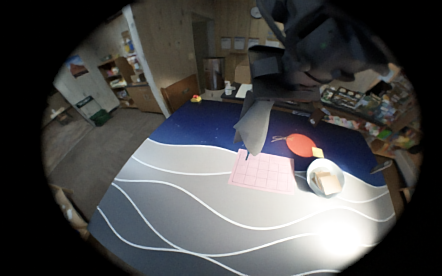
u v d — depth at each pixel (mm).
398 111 828
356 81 1160
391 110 597
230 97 1084
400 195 822
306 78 87
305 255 226
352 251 187
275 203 396
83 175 1042
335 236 259
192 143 604
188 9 786
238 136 374
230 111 826
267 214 365
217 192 428
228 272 198
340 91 754
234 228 327
